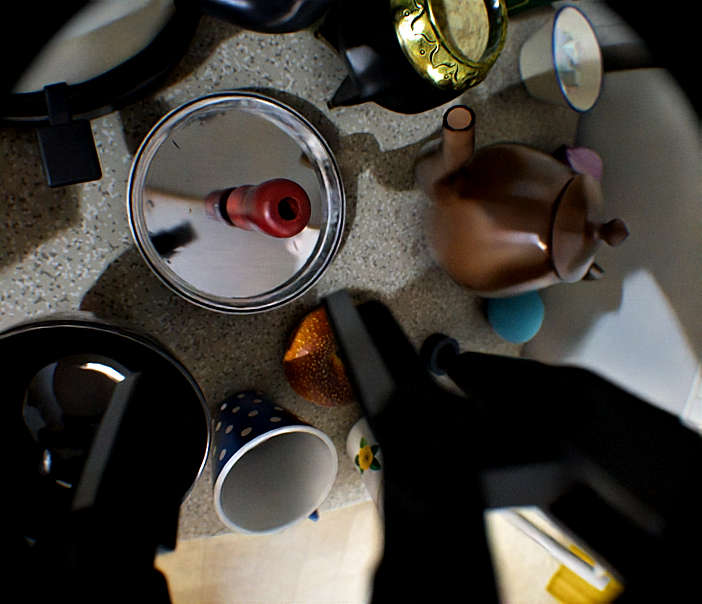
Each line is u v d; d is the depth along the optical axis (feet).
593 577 1.240
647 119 1.160
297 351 0.845
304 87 0.769
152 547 0.197
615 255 1.262
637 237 1.197
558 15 0.902
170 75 0.629
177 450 0.264
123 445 0.208
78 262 0.630
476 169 0.829
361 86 0.635
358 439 1.034
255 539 4.778
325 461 0.771
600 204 0.755
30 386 0.548
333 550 5.699
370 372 0.189
